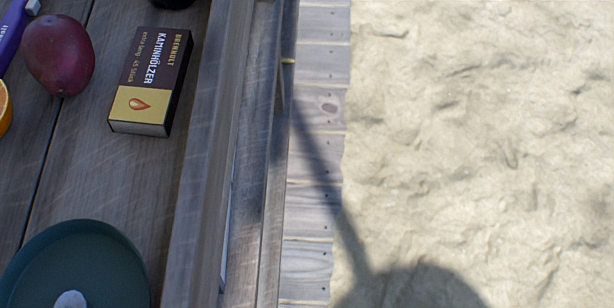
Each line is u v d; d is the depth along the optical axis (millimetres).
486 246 1342
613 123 1511
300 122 1511
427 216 1385
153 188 512
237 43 561
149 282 468
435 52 1628
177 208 424
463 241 1351
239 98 585
